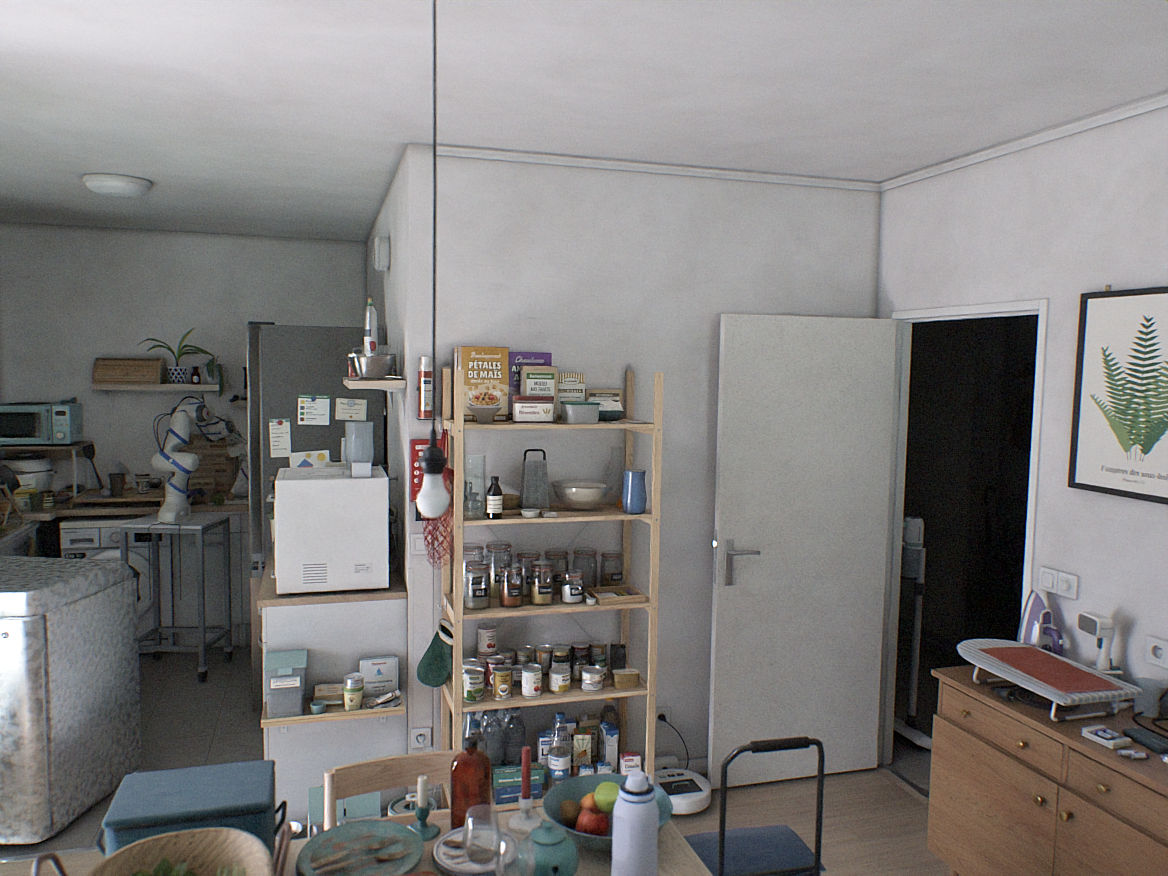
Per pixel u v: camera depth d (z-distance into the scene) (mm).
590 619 3771
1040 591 3136
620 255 3674
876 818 3602
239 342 6028
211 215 5180
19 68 2583
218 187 4330
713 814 3613
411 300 3447
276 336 4319
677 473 3830
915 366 6139
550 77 2587
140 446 5907
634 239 3685
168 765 3969
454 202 3462
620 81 2613
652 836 1726
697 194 3748
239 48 2387
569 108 2897
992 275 3345
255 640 4411
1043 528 3120
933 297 3666
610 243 3657
